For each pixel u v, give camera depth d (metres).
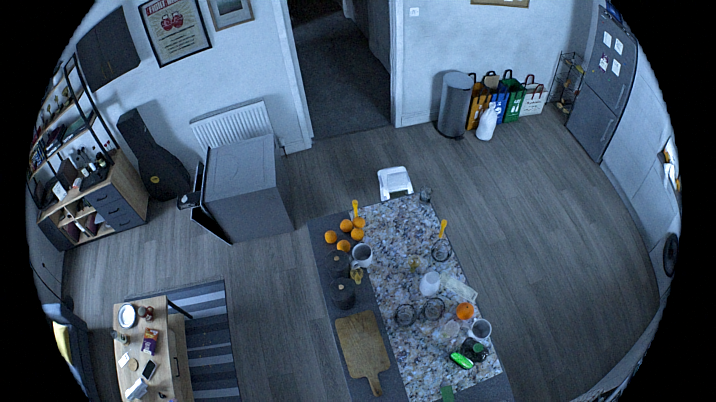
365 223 1.560
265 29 2.106
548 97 3.322
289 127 2.922
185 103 2.378
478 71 2.904
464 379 1.103
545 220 2.505
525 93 2.935
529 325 2.014
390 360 1.184
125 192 2.408
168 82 2.166
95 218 2.534
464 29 2.481
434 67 2.769
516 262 2.318
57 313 1.582
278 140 3.007
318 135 3.276
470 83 2.642
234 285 2.387
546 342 1.914
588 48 2.764
